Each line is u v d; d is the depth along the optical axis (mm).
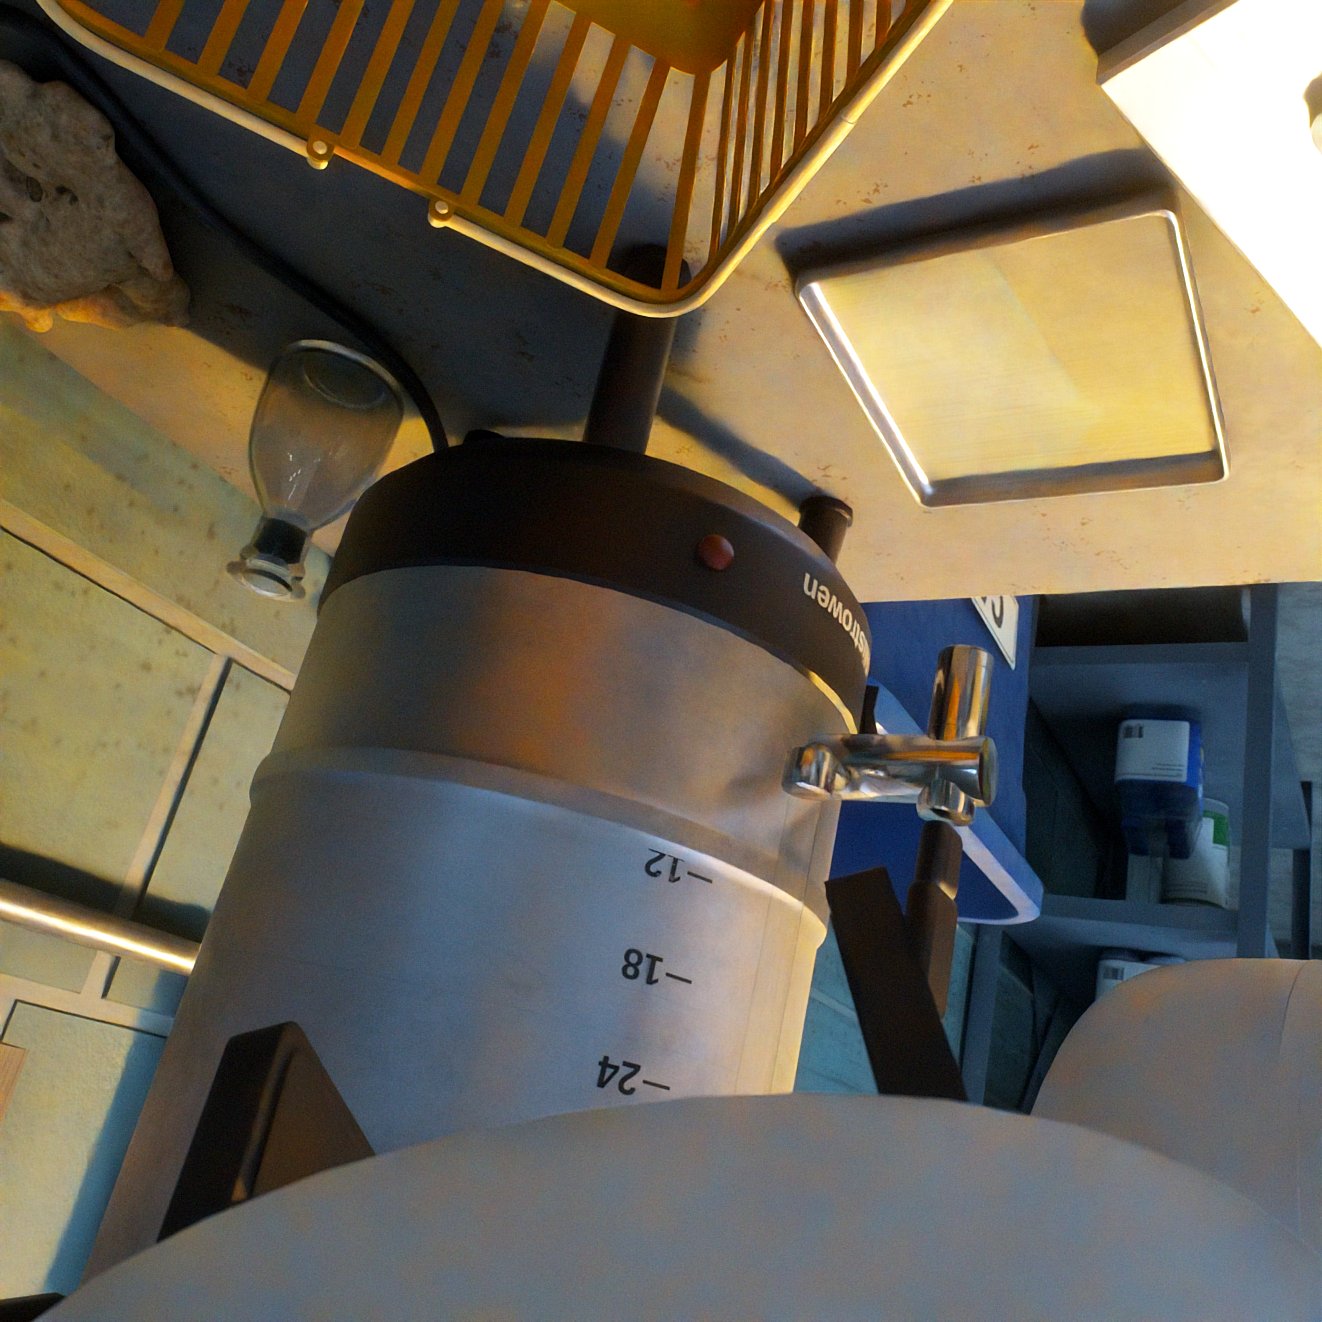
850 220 380
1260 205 327
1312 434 424
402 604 374
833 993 1392
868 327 420
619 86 352
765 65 291
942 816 363
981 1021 1785
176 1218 67
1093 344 403
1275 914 3418
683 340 454
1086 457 460
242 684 687
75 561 604
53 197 421
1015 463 474
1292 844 2486
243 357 533
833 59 253
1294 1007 227
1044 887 2221
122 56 273
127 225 422
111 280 450
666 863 343
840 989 1409
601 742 347
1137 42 298
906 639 815
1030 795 2136
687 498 377
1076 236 362
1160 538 504
